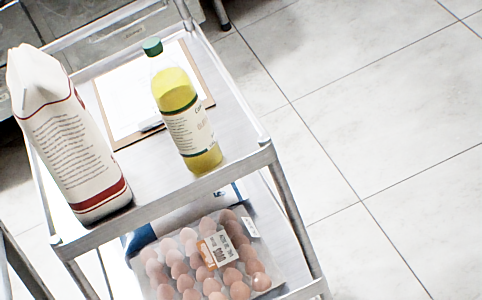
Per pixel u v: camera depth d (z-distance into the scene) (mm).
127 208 1728
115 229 1693
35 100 1556
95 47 3335
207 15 4000
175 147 1810
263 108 3355
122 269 2186
